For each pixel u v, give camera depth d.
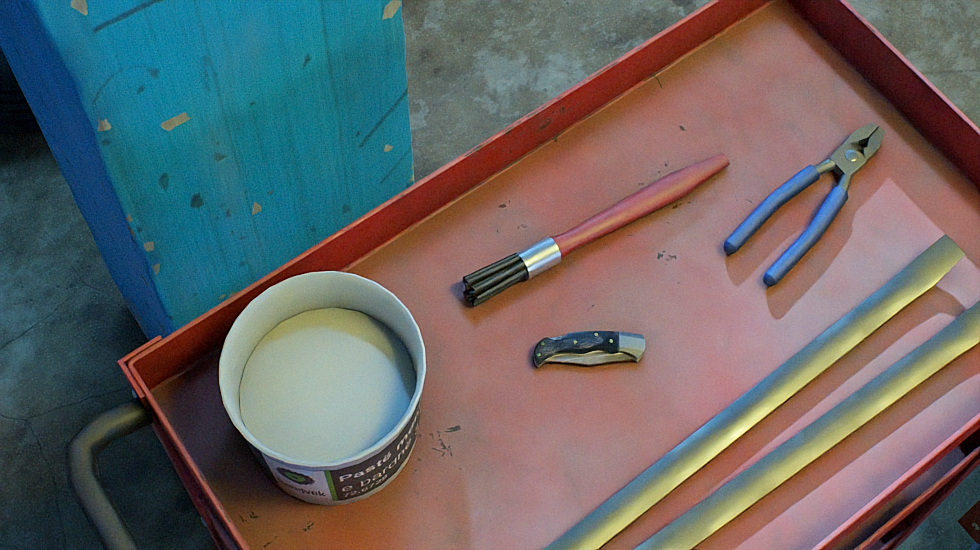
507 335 1.001
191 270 1.246
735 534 0.932
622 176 1.072
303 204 1.288
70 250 1.807
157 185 1.115
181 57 1.012
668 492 0.938
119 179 1.076
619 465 0.954
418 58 1.979
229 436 0.956
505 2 2.034
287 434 0.892
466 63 1.977
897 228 1.055
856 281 1.031
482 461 0.952
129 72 0.989
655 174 1.074
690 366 0.993
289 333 0.929
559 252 1.014
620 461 0.955
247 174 1.187
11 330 1.747
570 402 0.976
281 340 0.926
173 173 1.116
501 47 1.993
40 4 0.883
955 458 1.268
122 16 0.938
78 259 1.801
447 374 0.984
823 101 1.113
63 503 1.637
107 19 0.933
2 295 1.772
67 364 1.726
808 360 0.989
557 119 1.069
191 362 0.980
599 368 0.990
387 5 1.135
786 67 1.129
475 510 0.935
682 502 0.942
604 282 1.025
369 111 1.240
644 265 1.033
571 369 0.989
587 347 0.986
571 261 1.033
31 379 1.715
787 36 1.145
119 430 0.920
